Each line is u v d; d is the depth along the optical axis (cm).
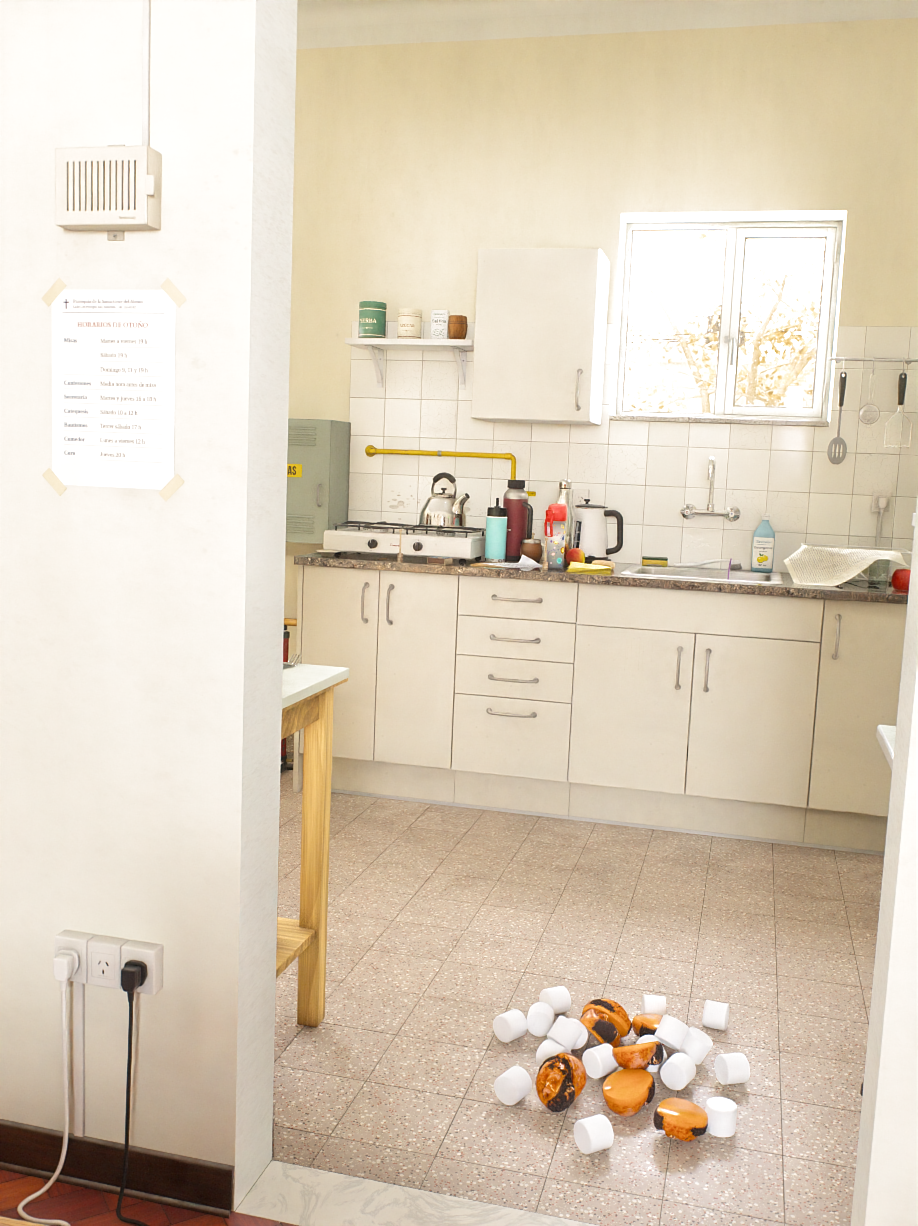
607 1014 247.3
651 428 436.3
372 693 415.5
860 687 373.3
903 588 376.4
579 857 369.5
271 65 170.7
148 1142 190.7
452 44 438.5
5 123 176.2
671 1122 210.4
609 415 439.8
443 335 443.6
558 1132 214.5
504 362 417.2
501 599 395.3
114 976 184.9
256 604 179.4
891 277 409.6
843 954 301.5
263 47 167.7
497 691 403.8
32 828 189.4
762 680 380.7
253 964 188.4
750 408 442.1
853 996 276.9
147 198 167.5
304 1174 198.7
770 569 423.3
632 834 395.0
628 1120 219.5
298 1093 224.1
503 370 417.6
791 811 389.6
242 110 166.6
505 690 403.0
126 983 181.0
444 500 426.1
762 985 280.8
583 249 405.7
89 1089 192.4
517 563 420.8
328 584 415.0
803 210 414.3
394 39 443.8
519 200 438.9
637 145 426.0
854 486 420.7
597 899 333.2
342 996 265.7
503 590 399.1
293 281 464.9
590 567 403.3
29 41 173.7
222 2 165.5
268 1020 196.4
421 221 449.2
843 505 422.4
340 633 415.9
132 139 171.3
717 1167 205.7
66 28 171.9
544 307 411.4
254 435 174.3
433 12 438.1
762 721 382.3
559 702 399.6
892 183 406.1
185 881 183.4
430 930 305.8
